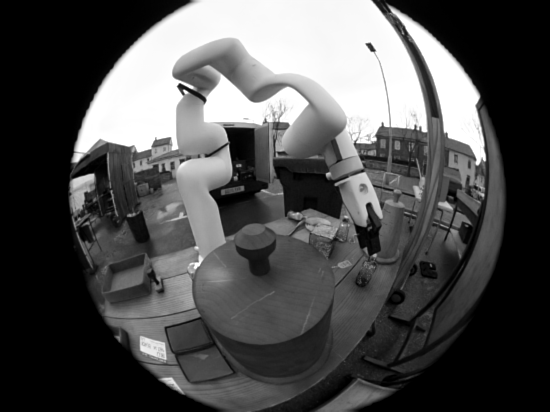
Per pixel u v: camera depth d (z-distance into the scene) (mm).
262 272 94
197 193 276
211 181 311
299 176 1308
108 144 894
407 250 345
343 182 255
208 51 114
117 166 1553
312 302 73
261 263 92
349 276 320
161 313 145
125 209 2007
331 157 261
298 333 54
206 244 323
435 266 832
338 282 306
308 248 130
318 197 1324
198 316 185
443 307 194
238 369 87
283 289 83
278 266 105
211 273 92
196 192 273
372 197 224
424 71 122
